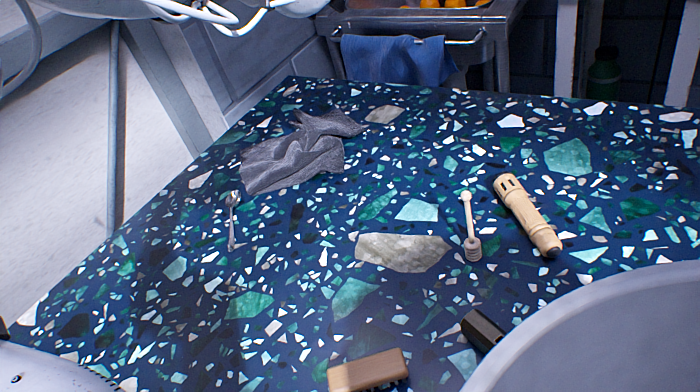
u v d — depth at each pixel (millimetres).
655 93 1400
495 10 944
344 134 841
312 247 681
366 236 671
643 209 589
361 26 1110
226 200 801
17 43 751
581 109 763
